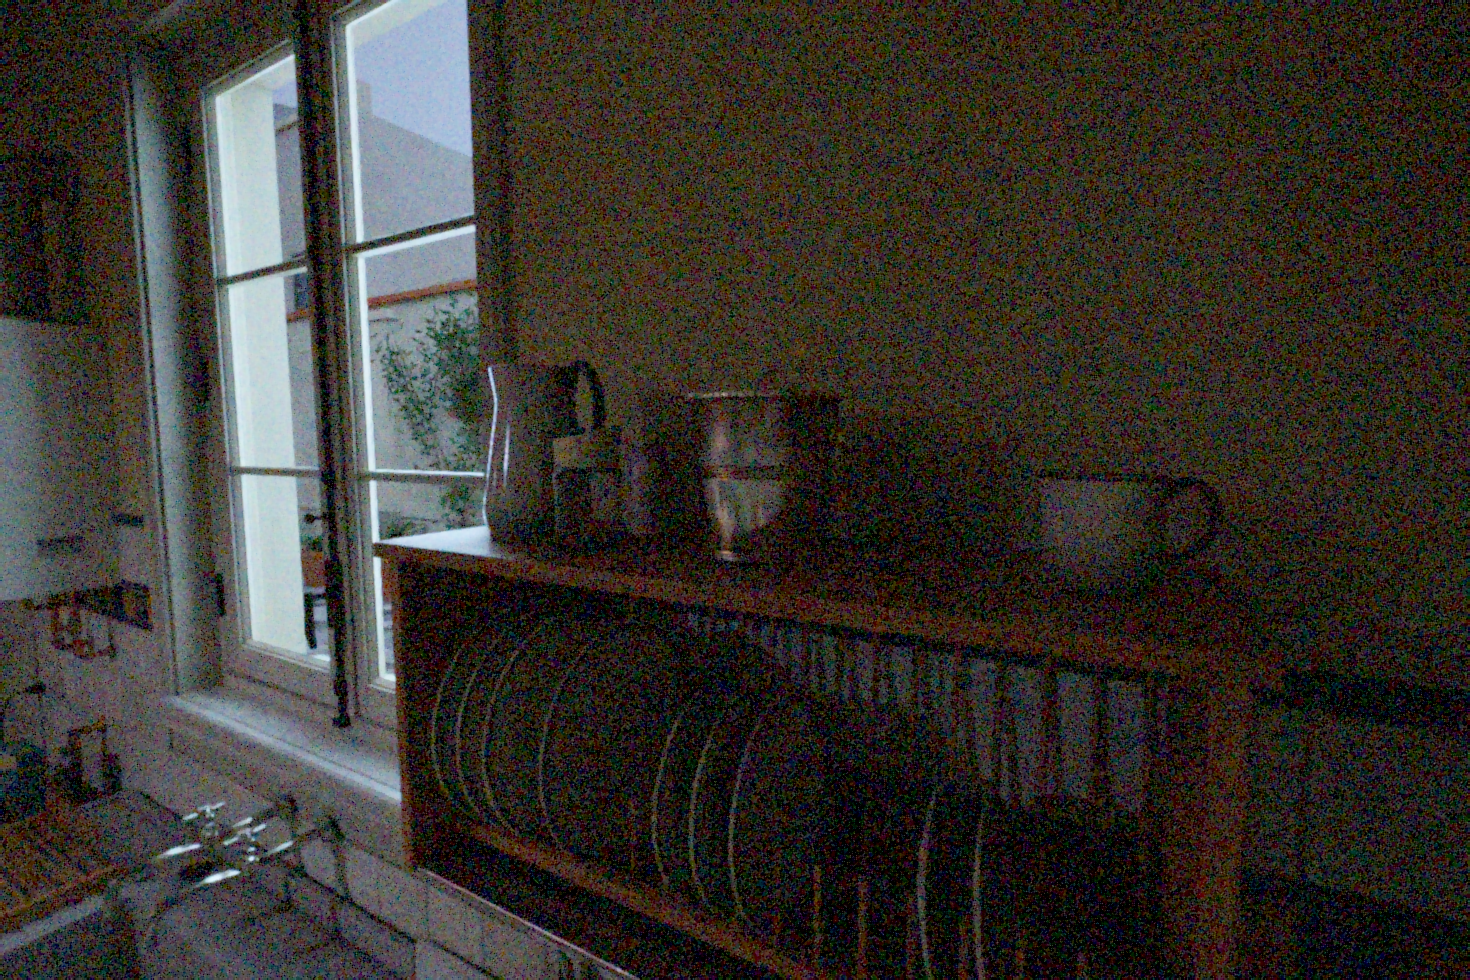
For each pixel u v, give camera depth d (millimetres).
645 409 858
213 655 1704
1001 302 635
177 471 1624
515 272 956
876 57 677
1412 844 512
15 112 1907
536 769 727
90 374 1684
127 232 1557
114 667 1833
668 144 810
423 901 1178
